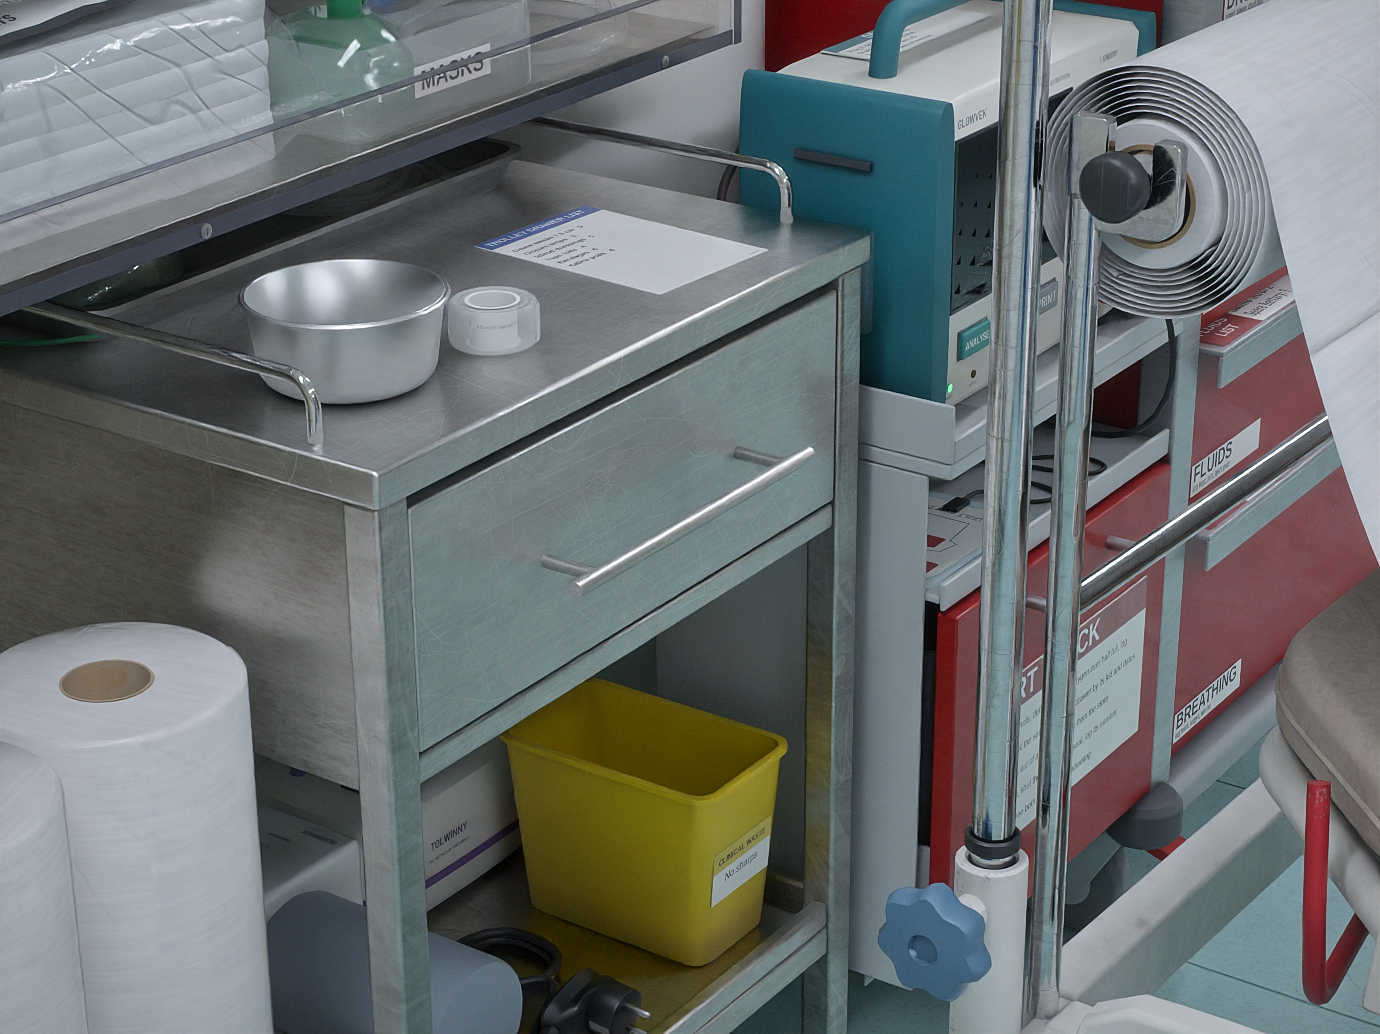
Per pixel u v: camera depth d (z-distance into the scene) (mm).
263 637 1545
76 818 1452
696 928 1913
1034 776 2054
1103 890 2358
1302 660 1373
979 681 1332
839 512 1857
